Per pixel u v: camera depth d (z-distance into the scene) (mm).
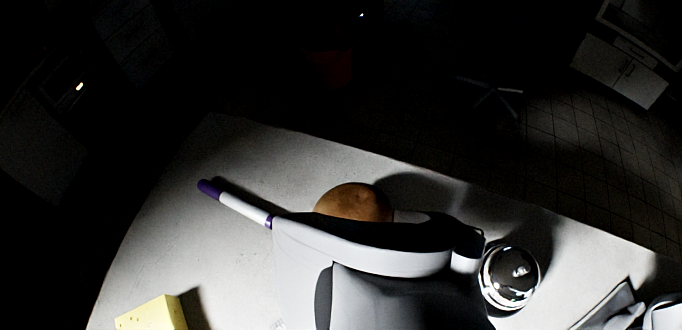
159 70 1717
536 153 1357
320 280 121
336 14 2070
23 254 902
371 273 102
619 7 1389
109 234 1116
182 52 1926
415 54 1755
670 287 254
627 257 286
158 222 316
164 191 340
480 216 322
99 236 1106
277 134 384
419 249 99
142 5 1229
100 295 259
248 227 316
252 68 1710
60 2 746
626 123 1537
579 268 285
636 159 1368
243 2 2226
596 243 300
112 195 1235
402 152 1346
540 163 1325
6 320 671
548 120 1485
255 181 346
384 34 1806
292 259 131
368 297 88
